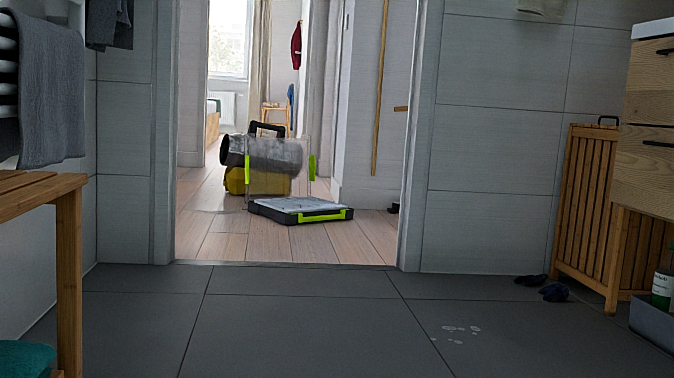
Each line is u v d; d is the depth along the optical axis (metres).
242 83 8.818
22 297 1.320
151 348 1.296
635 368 1.365
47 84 1.153
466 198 2.020
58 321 0.875
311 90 4.615
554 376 1.293
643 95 1.481
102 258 1.899
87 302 1.546
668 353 1.468
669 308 1.529
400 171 3.271
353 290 1.797
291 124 8.306
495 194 2.031
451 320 1.597
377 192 3.261
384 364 1.298
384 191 3.265
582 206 1.892
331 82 4.436
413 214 2.006
